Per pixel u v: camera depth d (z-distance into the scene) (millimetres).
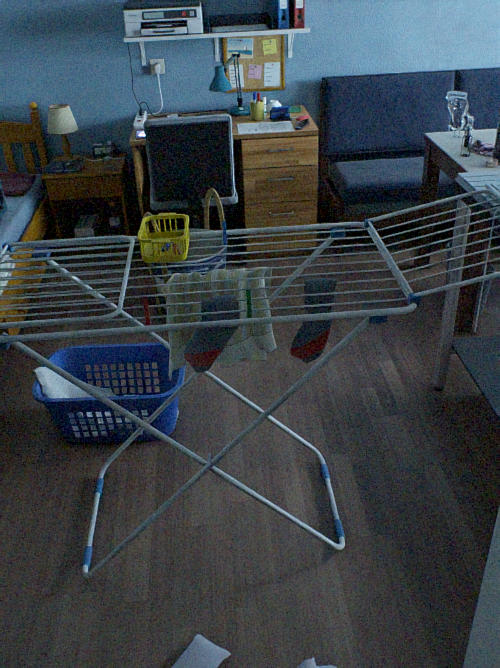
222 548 2074
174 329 1498
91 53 3740
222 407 2685
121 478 2357
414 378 2804
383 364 2901
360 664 1732
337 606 1882
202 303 1583
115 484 2333
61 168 3714
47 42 3693
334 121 3914
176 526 2158
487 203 2029
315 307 1669
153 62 3783
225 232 1899
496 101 3928
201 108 3946
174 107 3931
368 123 3934
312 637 1803
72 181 3725
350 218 3734
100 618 1878
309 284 1639
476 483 2270
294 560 2024
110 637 1826
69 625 1863
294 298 3446
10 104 3851
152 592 1945
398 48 3852
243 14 3625
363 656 1751
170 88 3872
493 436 2472
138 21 3377
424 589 1918
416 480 2293
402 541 2070
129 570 2016
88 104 3884
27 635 1841
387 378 2811
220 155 3271
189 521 2174
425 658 1739
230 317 1590
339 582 1950
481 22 3812
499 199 1845
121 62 3777
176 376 2659
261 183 3609
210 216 3968
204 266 3084
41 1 3584
